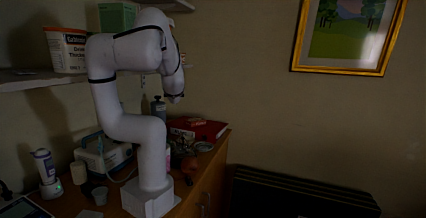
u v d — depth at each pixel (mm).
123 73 676
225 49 1188
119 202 639
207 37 1199
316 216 1142
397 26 895
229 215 1341
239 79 1218
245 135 1320
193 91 1339
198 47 1235
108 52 434
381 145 1085
